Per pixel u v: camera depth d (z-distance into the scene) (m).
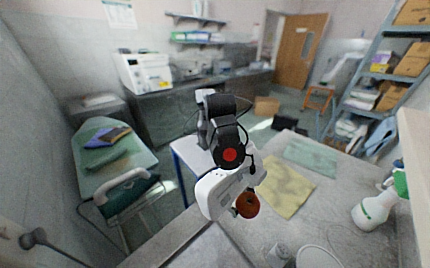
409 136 0.245
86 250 0.588
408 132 0.256
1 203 0.344
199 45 2.489
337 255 0.460
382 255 0.464
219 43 2.505
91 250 0.626
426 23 1.076
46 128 0.863
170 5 1.942
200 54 2.514
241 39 3.137
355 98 1.664
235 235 0.497
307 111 3.635
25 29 1.255
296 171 0.755
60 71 1.497
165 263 0.418
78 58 1.549
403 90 1.339
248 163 0.346
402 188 0.416
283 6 3.698
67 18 1.388
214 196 0.270
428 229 0.125
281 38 4.213
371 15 3.463
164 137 2.080
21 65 1.035
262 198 0.618
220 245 0.468
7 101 0.605
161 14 1.913
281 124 2.639
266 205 0.592
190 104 2.164
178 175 1.025
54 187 0.605
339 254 0.463
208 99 0.264
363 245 0.486
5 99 0.599
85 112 1.373
